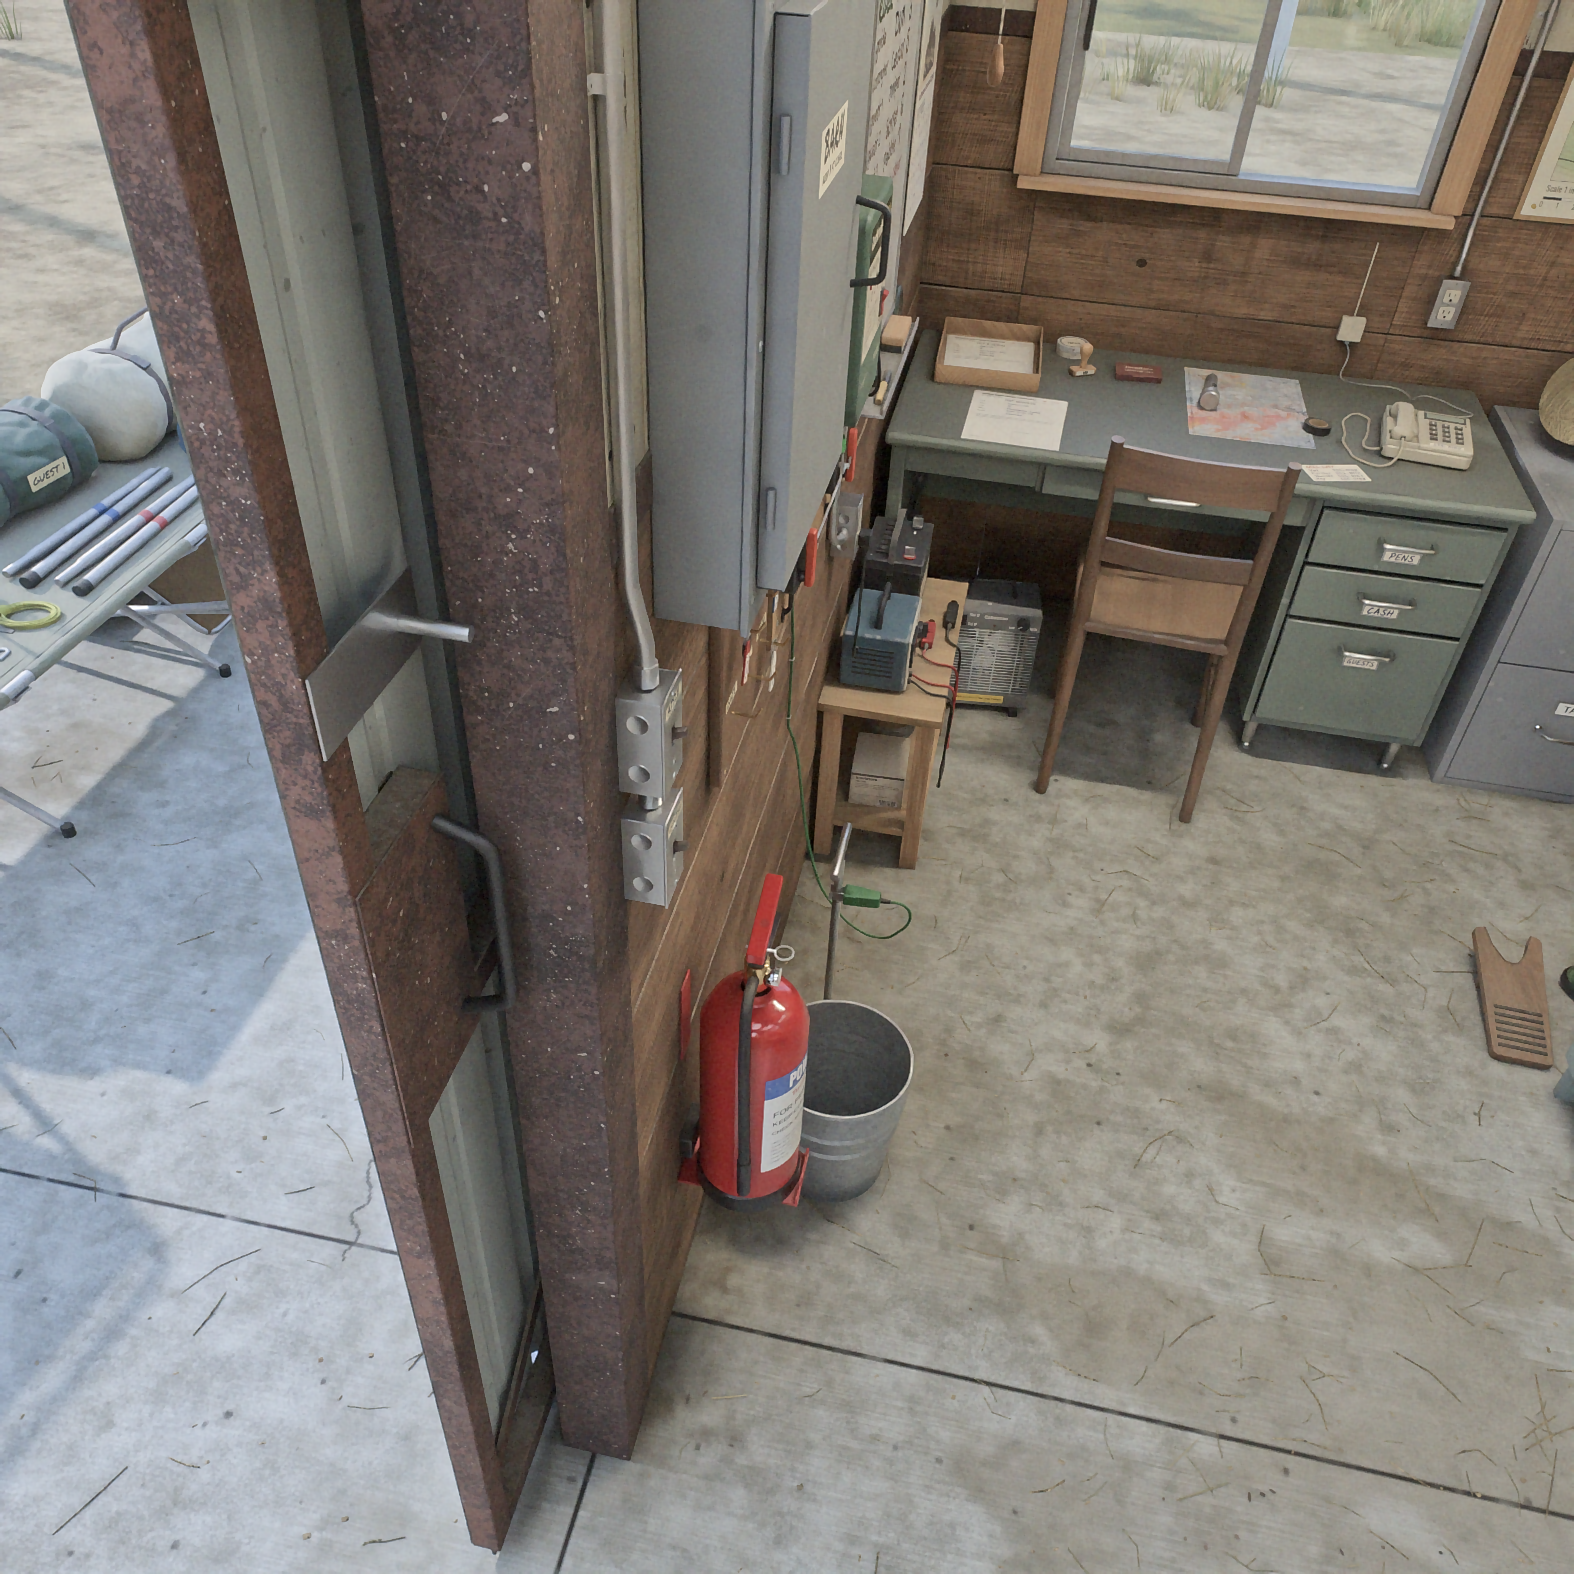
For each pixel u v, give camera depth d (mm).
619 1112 1452
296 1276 2106
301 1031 2487
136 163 681
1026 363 3243
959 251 3323
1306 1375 2057
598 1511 1854
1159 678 3556
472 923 1356
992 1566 1823
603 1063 1341
